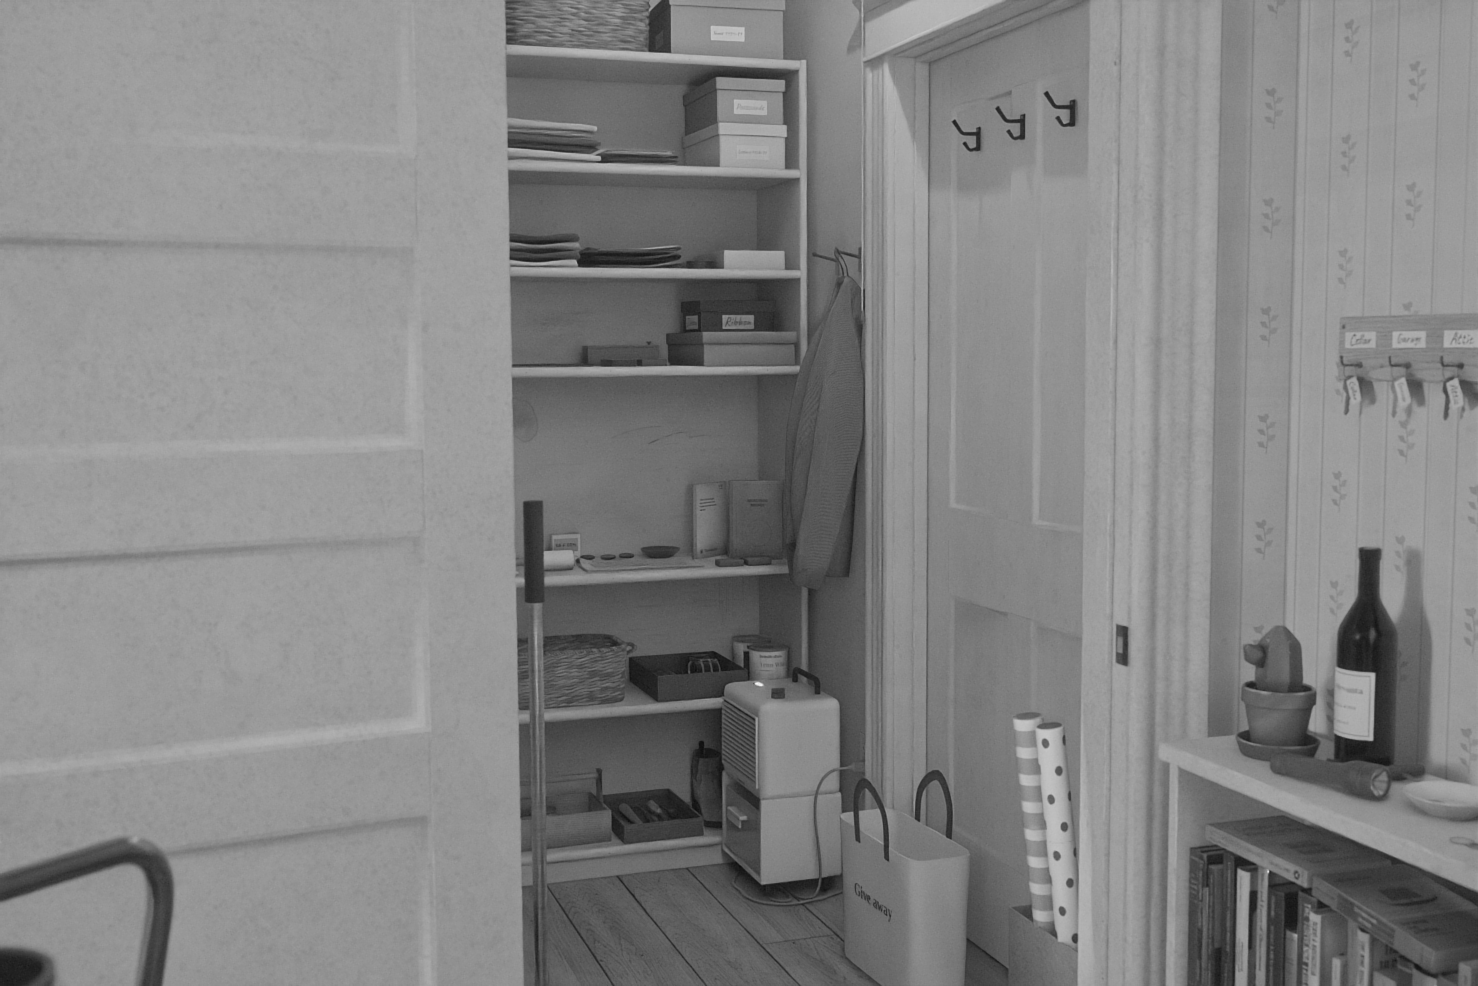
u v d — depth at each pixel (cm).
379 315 189.8
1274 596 243.6
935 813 385.4
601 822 421.9
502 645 199.0
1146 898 238.5
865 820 366.2
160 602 180.8
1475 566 208.1
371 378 190.0
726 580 458.2
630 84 437.3
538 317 434.4
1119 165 233.5
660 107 440.5
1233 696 242.8
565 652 413.9
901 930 336.4
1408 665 220.3
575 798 438.8
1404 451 219.5
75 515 174.9
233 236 180.4
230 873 186.7
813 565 384.6
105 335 175.9
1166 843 239.2
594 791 450.7
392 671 193.9
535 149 404.0
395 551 192.9
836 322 389.4
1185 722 238.5
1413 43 215.2
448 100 190.6
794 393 399.8
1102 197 236.1
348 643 191.1
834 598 419.2
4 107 169.6
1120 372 235.1
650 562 429.5
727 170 412.6
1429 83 212.7
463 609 196.3
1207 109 230.5
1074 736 324.6
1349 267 228.6
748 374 419.4
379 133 188.2
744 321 428.9
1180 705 237.8
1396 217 219.4
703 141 425.7
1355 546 229.5
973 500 363.1
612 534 446.2
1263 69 235.3
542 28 397.3
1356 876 204.3
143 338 177.8
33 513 172.9
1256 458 240.5
